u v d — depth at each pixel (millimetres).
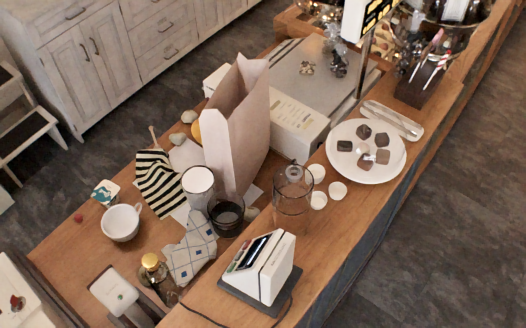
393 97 1076
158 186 1127
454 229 2062
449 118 2188
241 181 1029
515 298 1836
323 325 1684
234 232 999
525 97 2613
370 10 877
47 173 2301
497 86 2672
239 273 698
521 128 2453
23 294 791
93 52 2122
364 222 866
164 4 2349
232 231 989
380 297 1871
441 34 983
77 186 2247
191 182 971
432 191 2198
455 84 1106
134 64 2412
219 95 940
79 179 2274
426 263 1961
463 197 2172
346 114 1184
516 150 2352
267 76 947
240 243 844
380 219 1363
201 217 1027
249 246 761
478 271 1925
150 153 1172
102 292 756
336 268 810
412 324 1792
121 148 2397
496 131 2439
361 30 896
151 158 1179
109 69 2284
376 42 1755
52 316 735
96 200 1116
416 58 1171
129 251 1029
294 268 797
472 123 2477
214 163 981
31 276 875
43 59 1894
